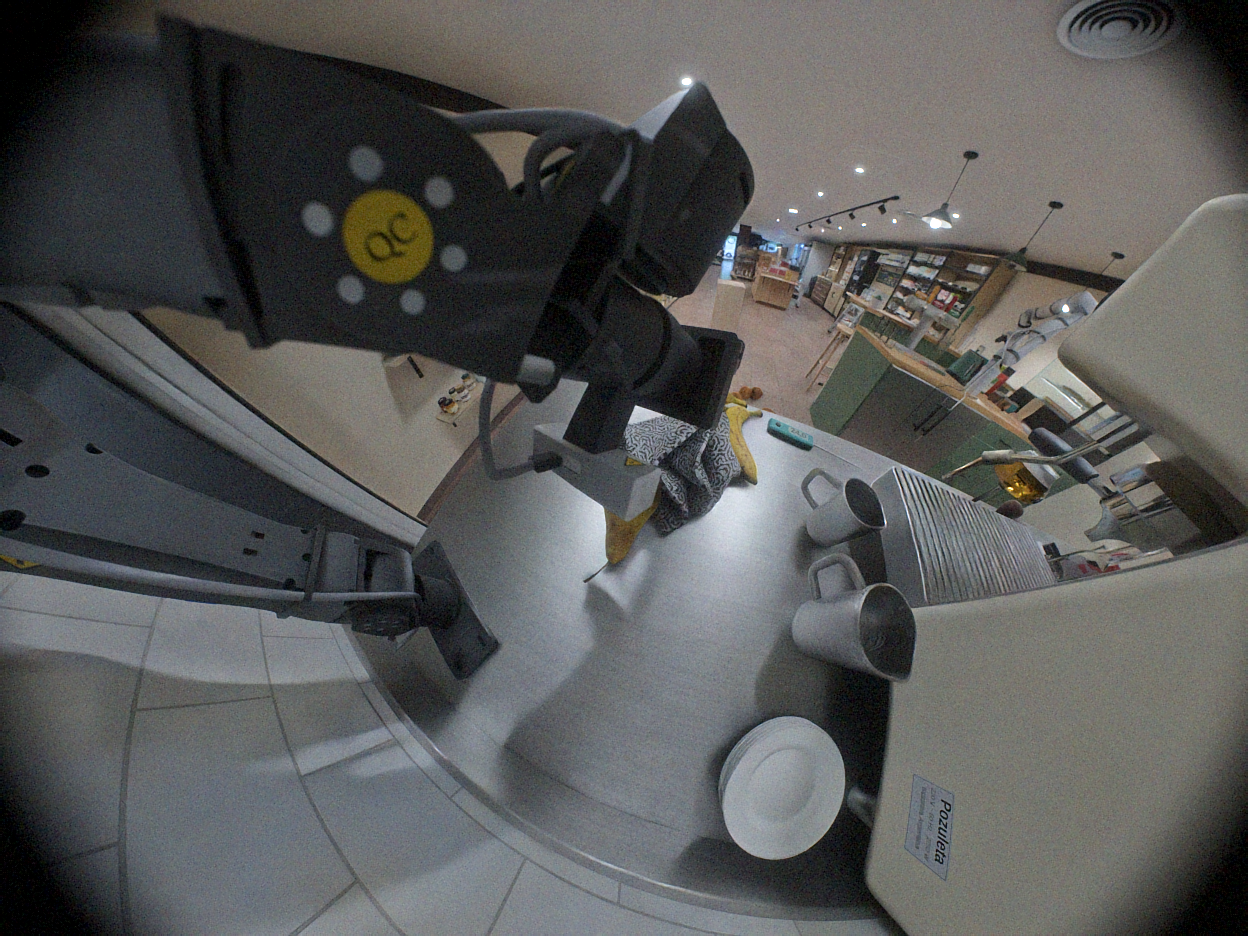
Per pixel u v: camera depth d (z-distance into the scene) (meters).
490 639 0.183
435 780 0.059
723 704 0.149
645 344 0.092
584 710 0.151
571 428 0.128
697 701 0.154
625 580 0.238
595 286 0.063
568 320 0.072
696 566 0.243
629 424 0.357
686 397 0.169
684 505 0.250
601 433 0.117
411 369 0.893
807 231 4.016
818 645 0.138
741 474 0.296
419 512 1.156
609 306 0.067
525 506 0.295
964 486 0.844
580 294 0.067
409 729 0.084
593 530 0.274
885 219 1.289
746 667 0.169
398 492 0.993
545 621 0.208
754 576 0.229
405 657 0.154
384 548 0.126
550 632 0.201
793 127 0.536
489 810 0.057
